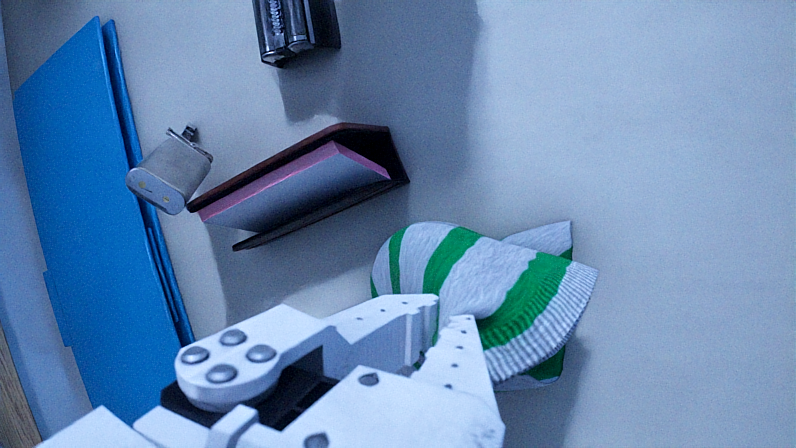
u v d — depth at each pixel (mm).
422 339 152
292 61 262
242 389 84
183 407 86
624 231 211
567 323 151
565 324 150
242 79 276
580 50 208
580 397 228
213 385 83
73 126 318
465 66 228
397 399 87
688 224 200
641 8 195
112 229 313
